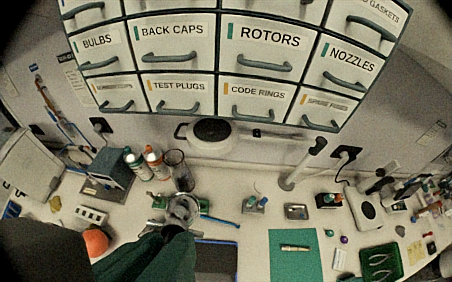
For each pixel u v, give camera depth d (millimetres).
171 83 197
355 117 394
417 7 79
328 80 180
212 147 336
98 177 423
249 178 617
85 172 502
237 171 634
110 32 126
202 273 361
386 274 336
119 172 456
